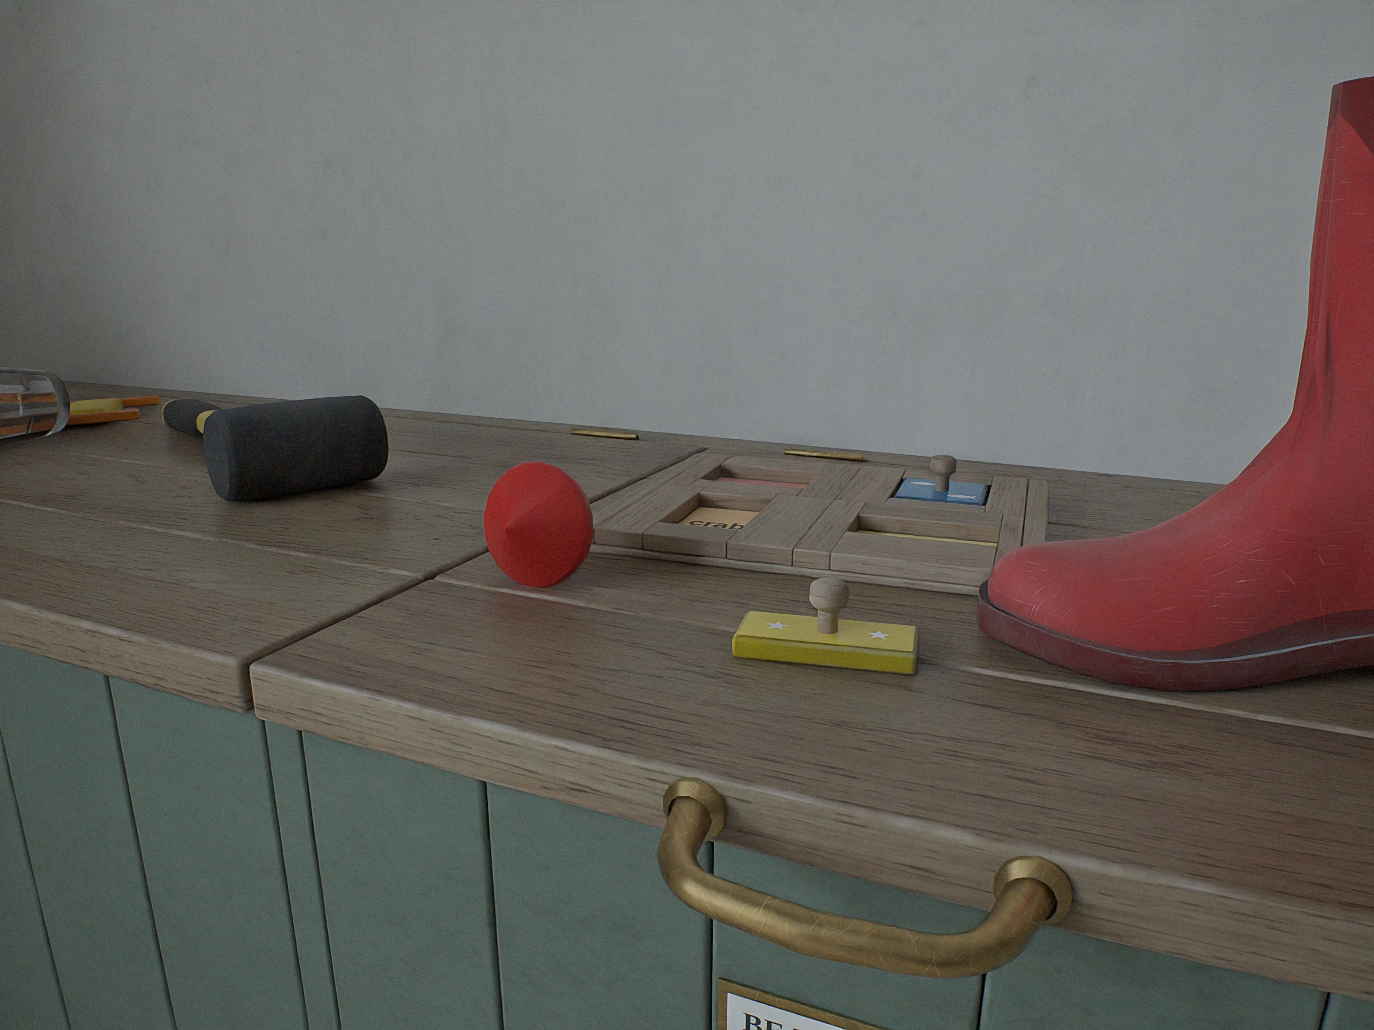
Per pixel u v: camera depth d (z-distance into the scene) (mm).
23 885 527
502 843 365
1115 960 277
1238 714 341
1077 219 683
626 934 351
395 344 952
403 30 865
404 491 634
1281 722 335
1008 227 703
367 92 896
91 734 460
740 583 469
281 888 428
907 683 364
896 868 282
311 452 604
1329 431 347
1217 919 248
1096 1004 283
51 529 549
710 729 330
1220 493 382
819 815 289
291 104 935
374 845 395
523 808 356
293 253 978
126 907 486
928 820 278
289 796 409
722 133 771
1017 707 345
